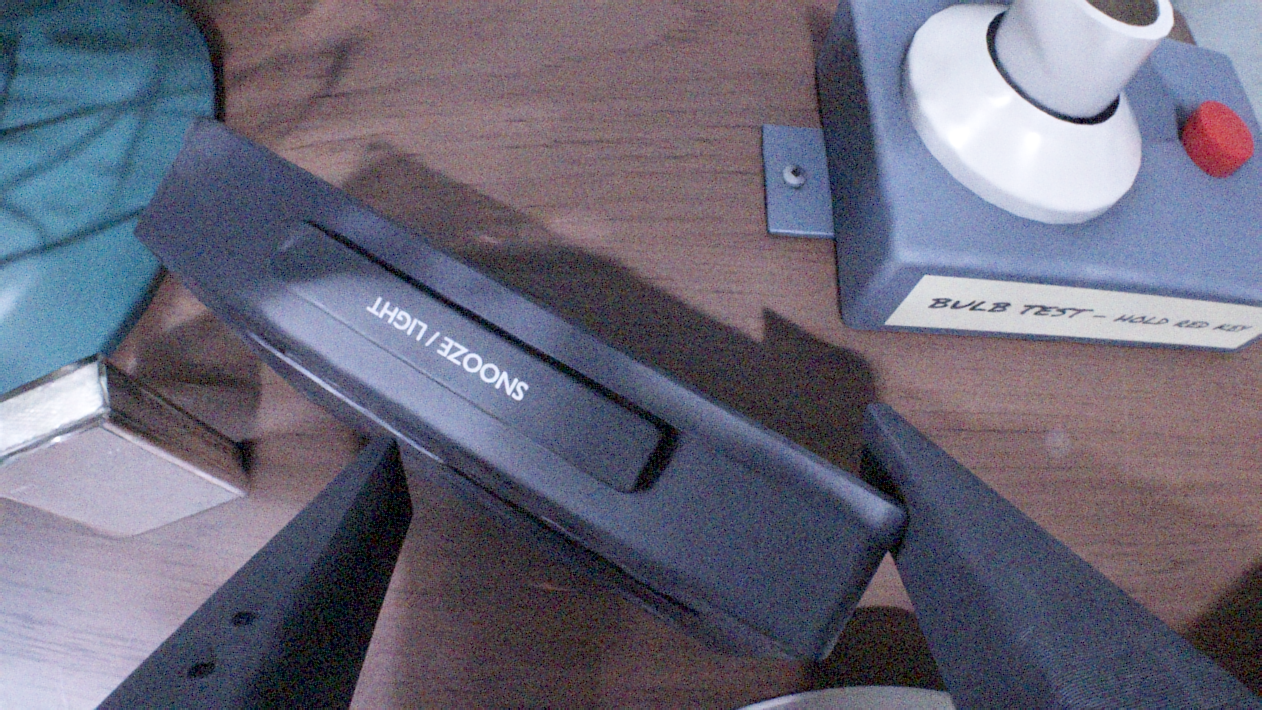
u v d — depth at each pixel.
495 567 0.186
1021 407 0.208
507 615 0.182
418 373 0.107
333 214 0.111
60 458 0.129
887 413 0.116
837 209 0.220
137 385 0.142
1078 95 0.158
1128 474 0.201
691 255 0.220
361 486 0.106
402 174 0.227
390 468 0.117
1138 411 0.209
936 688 0.179
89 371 0.128
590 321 0.211
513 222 0.222
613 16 0.254
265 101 0.236
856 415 0.205
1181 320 0.192
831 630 0.098
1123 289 0.179
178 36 0.227
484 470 0.106
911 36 0.199
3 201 0.174
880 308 0.197
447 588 0.184
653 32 0.252
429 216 0.222
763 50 0.251
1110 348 0.216
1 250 0.173
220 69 0.241
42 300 0.180
